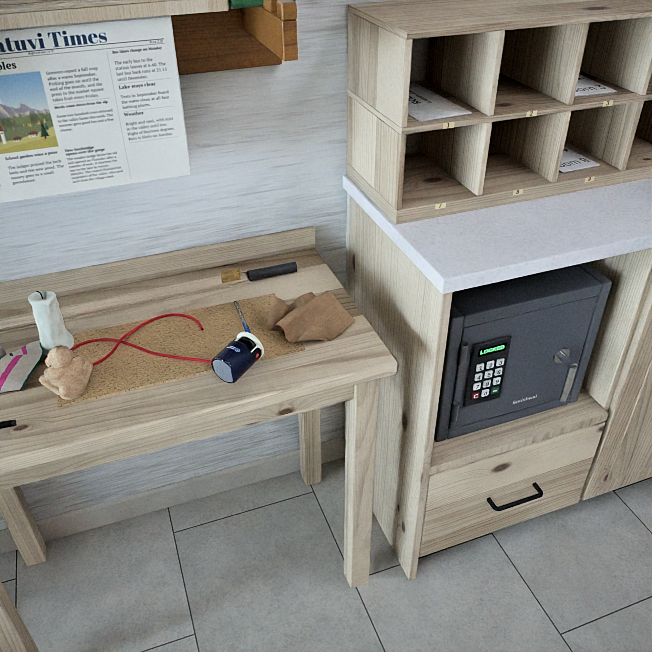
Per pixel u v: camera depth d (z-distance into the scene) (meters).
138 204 1.306
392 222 1.242
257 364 1.153
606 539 1.709
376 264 1.375
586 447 1.559
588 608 1.553
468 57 1.190
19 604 1.576
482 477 1.473
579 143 1.459
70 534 1.738
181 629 1.523
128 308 1.299
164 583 1.620
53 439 1.009
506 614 1.545
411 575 1.609
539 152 1.328
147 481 1.741
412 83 1.332
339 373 1.131
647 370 1.464
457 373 1.337
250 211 1.401
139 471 1.711
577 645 1.481
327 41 1.255
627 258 1.354
